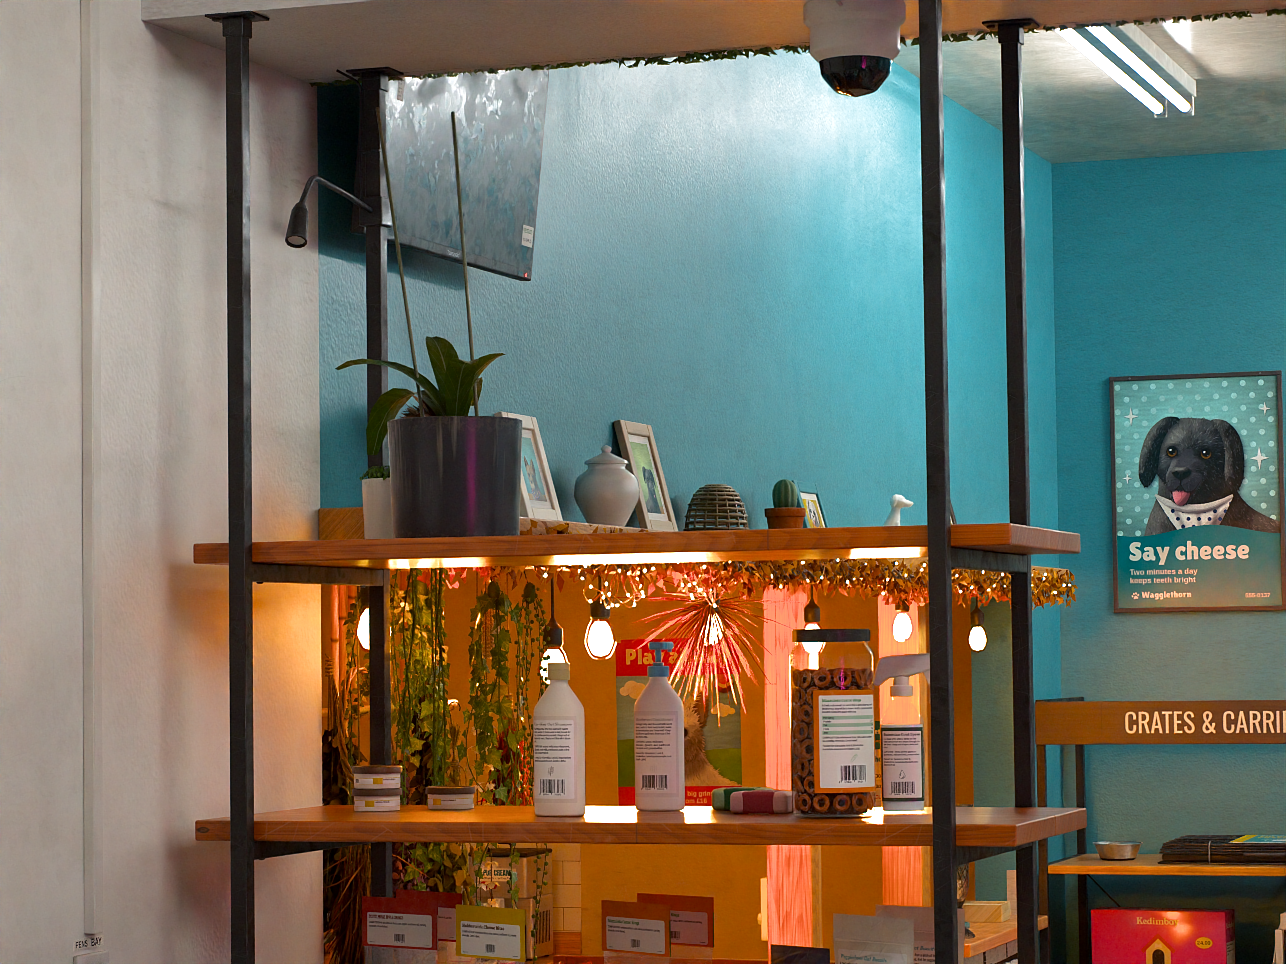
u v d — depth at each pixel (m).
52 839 4.275
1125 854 9.759
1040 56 8.440
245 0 4.521
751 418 7.229
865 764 4.354
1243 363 10.084
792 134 7.596
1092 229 10.256
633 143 6.534
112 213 4.478
